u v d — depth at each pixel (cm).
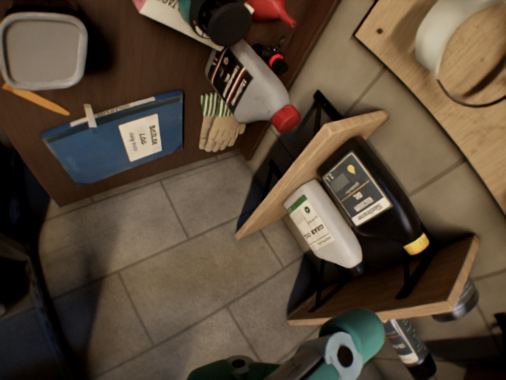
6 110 28.6
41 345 42.5
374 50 39.7
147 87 44.1
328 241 50.0
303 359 7.6
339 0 41.4
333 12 43.9
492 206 33.2
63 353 43.5
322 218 50.0
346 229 49.7
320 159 42.6
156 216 70.9
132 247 63.9
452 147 36.4
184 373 52.4
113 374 46.2
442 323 46.3
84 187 57.2
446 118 34.2
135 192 72.0
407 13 32.4
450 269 32.4
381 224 39.5
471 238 35.9
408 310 31.5
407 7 31.9
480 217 35.3
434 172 40.5
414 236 36.6
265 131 76.0
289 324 65.3
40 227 55.7
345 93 50.4
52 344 43.4
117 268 59.5
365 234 42.8
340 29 45.1
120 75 38.2
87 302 52.3
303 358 7.6
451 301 26.1
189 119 60.2
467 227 37.8
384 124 45.7
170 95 48.1
